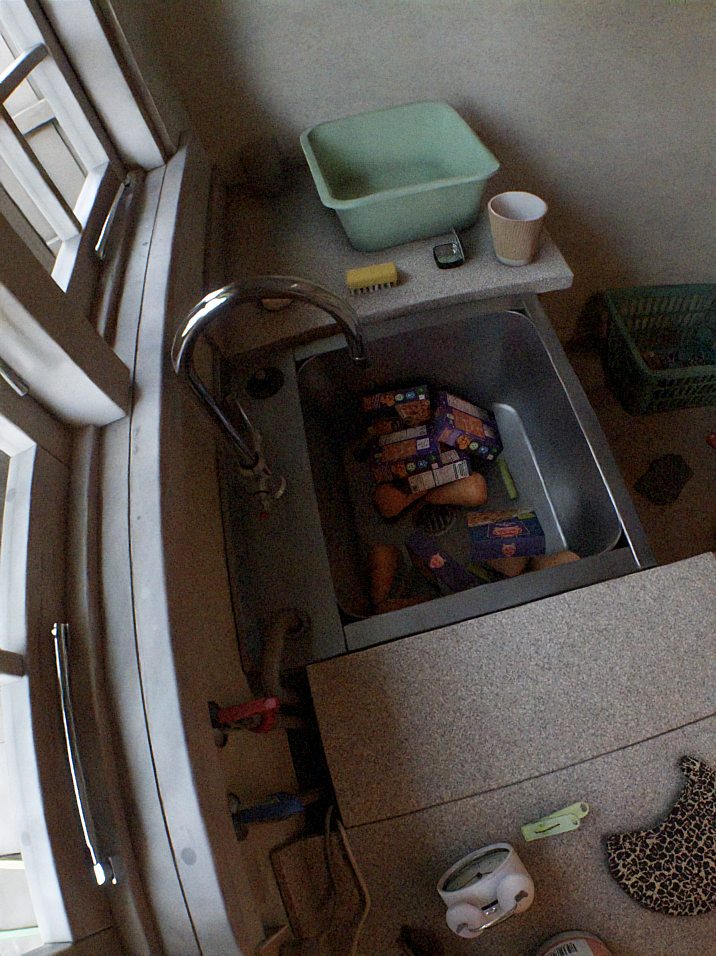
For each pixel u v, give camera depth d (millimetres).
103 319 465
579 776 609
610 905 568
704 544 1676
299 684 770
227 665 571
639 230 1391
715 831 573
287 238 848
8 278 254
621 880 559
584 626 656
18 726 303
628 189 1224
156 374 458
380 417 936
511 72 825
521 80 849
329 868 575
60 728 335
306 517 711
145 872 339
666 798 602
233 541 651
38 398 363
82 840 318
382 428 972
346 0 586
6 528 345
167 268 505
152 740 367
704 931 557
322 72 727
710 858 563
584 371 1701
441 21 676
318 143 796
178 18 506
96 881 297
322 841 584
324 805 763
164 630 390
